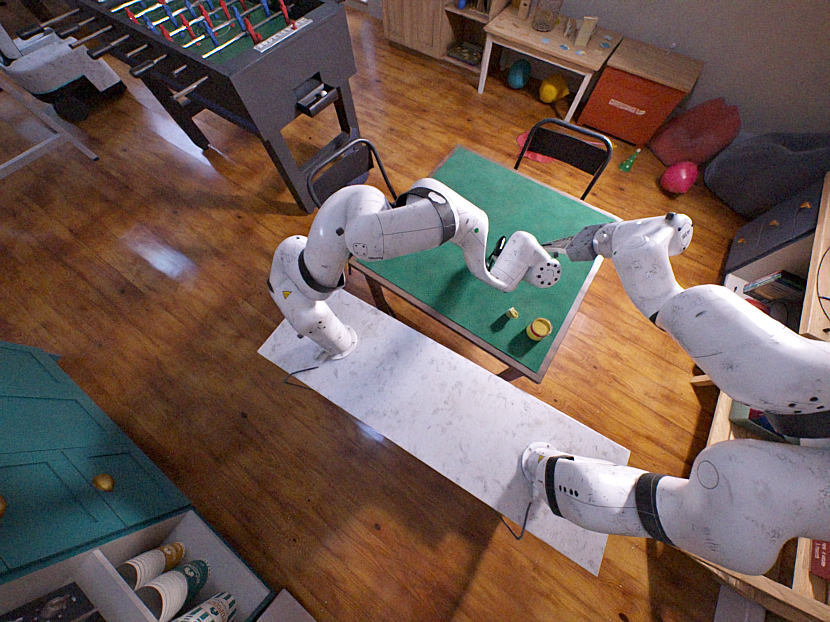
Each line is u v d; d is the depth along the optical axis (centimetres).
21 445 97.5
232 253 186.4
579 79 246.3
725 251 189.9
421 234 43.0
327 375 85.7
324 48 138.4
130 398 150.4
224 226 194.9
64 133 197.9
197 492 134.1
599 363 159.6
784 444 27.2
